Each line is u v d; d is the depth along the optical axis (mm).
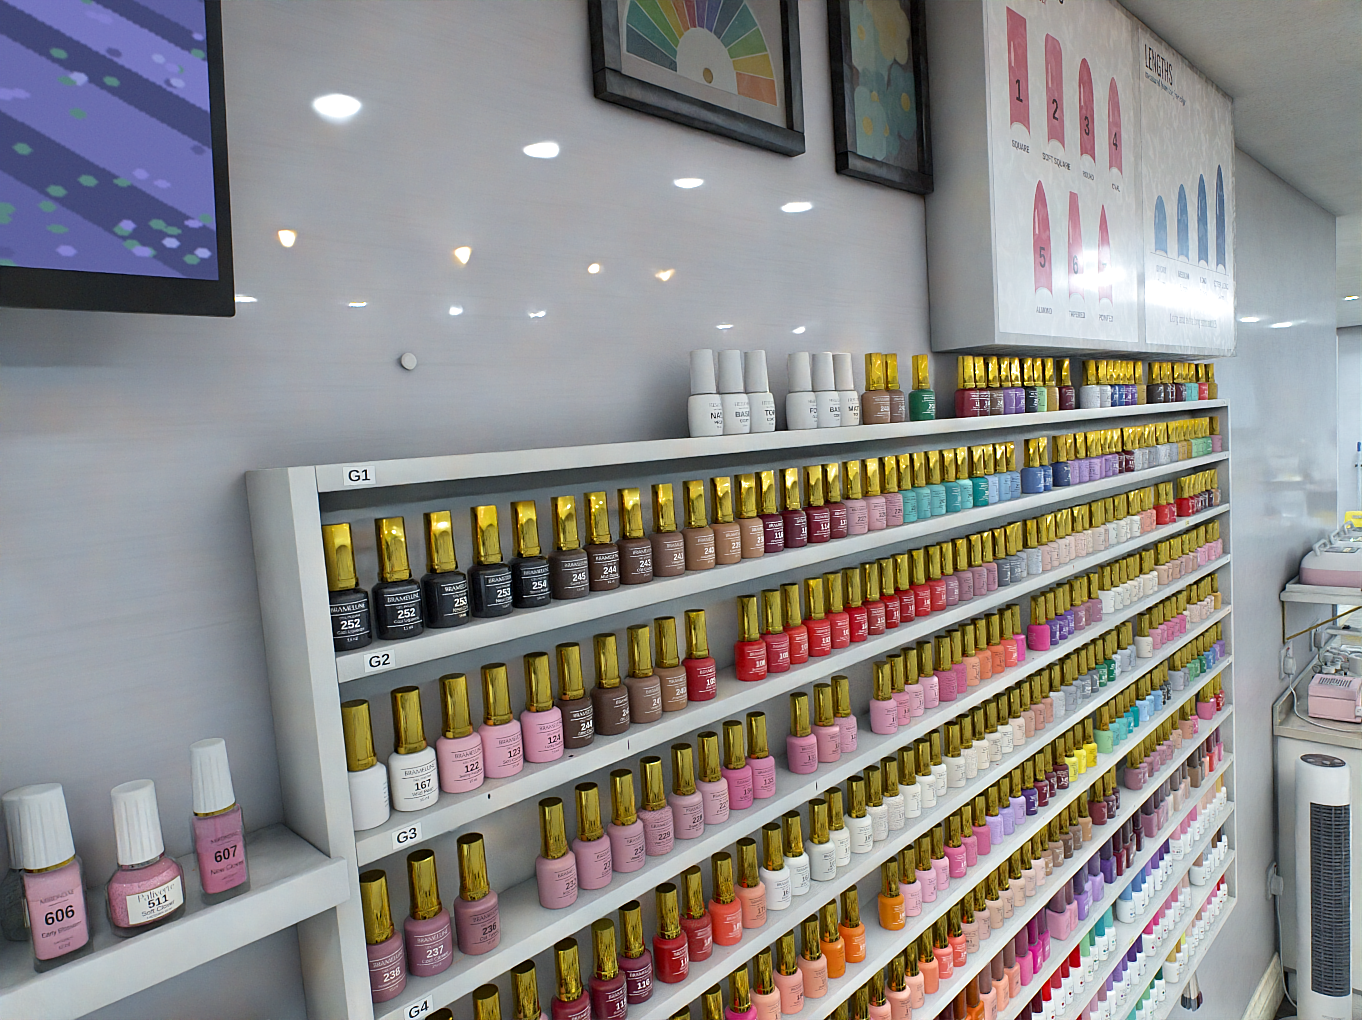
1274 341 2550
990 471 1156
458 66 658
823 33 981
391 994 562
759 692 801
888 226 1081
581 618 653
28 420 476
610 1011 691
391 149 621
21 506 474
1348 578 2557
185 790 533
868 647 927
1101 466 1424
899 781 1028
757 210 904
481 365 675
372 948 558
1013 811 1204
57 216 402
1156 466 1611
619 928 727
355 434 605
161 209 431
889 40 1060
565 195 730
